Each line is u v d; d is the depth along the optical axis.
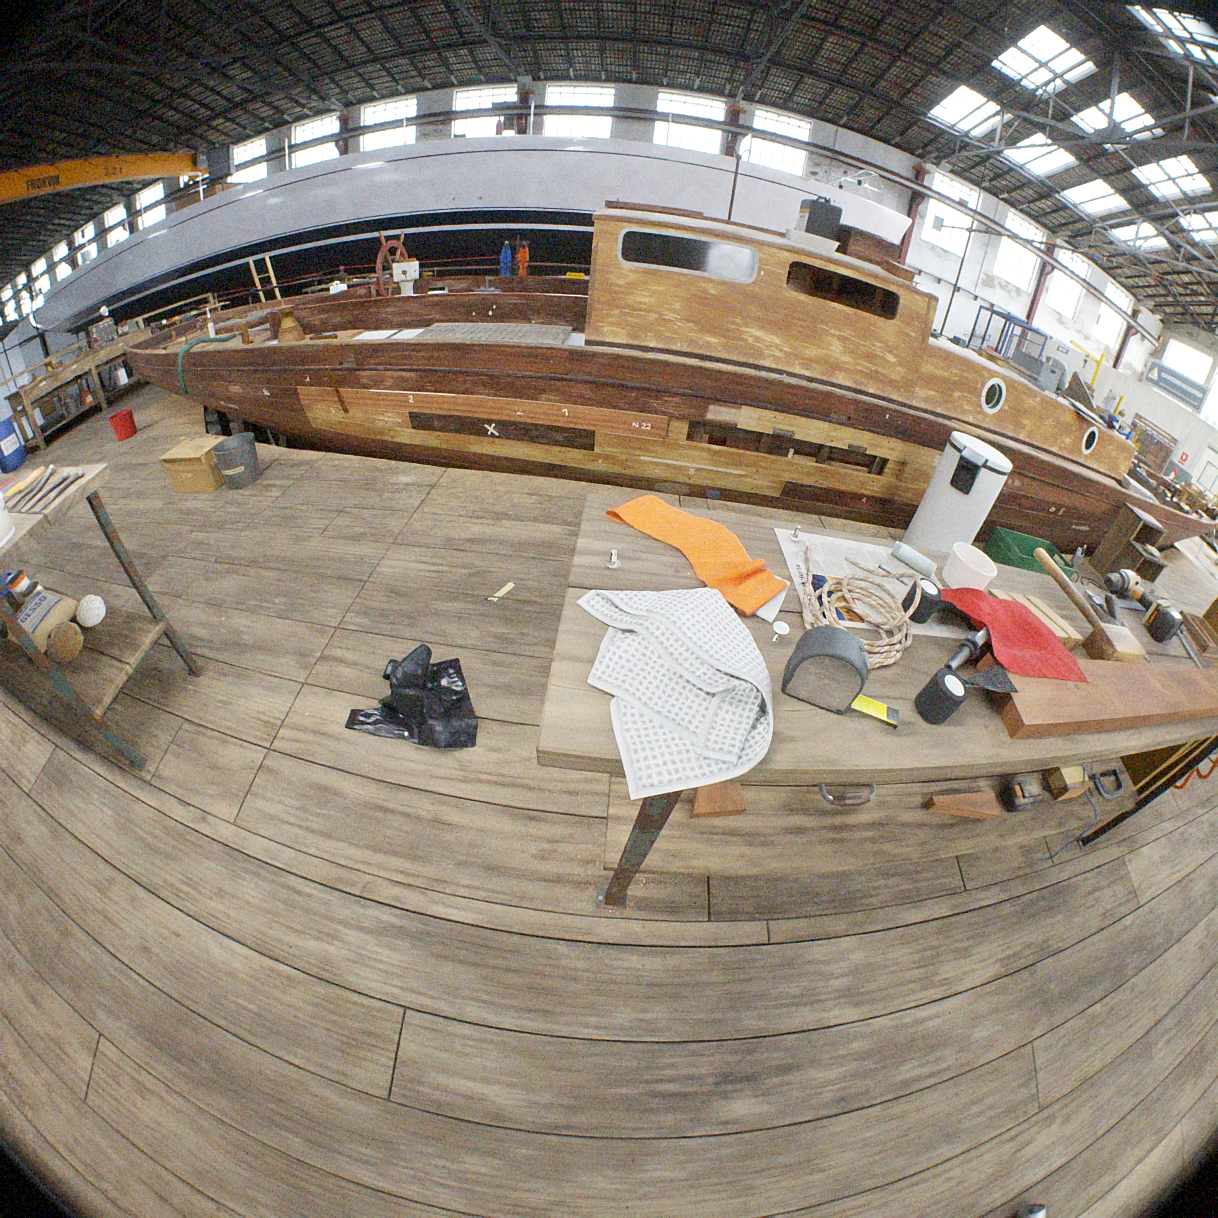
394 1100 0.501
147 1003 0.449
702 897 0.922
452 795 1.061
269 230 6.006
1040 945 0.715
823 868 0.740
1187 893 0.641
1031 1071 0.450
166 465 1.896
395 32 5.566
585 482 2.306
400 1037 0.617
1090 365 8.927
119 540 0.816
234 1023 0.513
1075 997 0.560
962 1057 0.545
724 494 2.398
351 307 2.548
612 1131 0.514
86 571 1.429
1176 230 4.228
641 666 0.444
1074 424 2.541
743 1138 0.494
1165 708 0.397
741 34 5.845
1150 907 0.671
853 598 0.580
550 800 1.084
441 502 2.060
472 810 1.036
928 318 2.104
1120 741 0.400
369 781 1.046
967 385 2.369
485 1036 0.646
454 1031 0.643
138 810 0.791
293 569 1.618
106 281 5.627
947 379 2.347
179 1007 0.482
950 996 0.677
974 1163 0.314
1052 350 10.544
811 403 1.961
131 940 0.539
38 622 0.772
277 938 0.696
